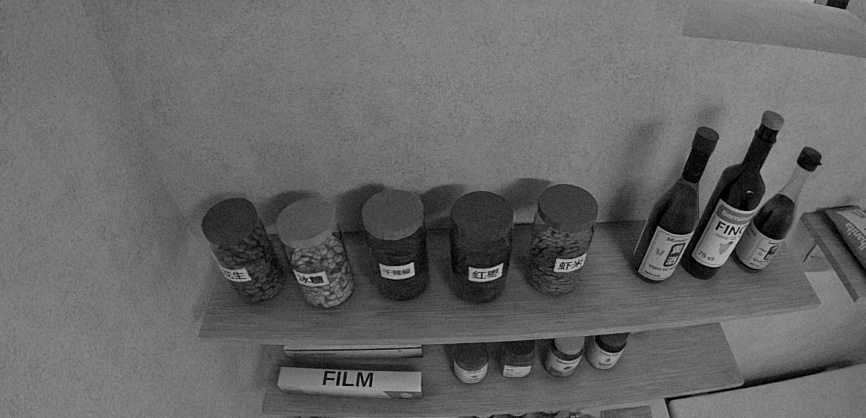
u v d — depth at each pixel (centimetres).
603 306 69.3
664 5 53.2
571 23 55.9
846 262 70.7
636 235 79.5
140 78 60.0
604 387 91.4
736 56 57.6
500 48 58.8
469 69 61.1
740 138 68.3
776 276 70.3
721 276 71.5
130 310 63.2
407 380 91.0
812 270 96.4
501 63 60.4
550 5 54.2
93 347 53.7
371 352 97.5
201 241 86.1
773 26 61.6
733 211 59.8
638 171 74.0
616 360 91.8
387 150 71.1
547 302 70.6
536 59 59.9
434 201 78.9
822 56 55.9
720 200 61.1
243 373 103.1
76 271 51.7
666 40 56.8
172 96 62.6
